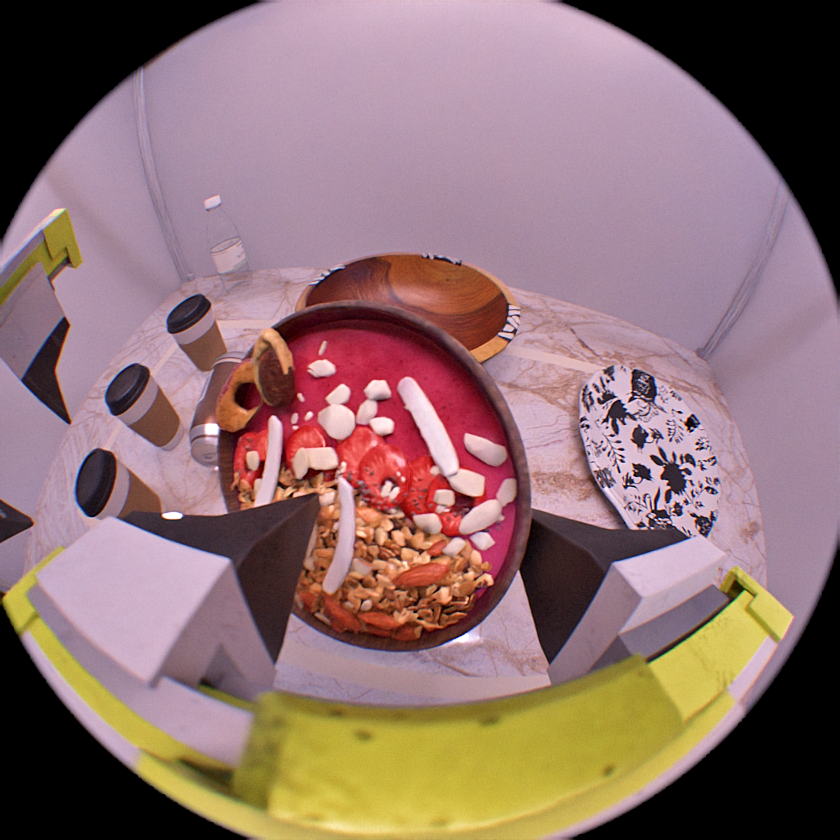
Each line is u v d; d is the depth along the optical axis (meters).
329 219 0.413
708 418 0.309
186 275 0.523
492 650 0.173
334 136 0.280
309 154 0.307
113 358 0.380
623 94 0.107
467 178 0.321
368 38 0.118
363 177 0.342
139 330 0.428
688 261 0.282
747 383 0.271
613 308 0.429
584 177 0.261
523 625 0.184
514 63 0.133
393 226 0.414
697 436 0.270
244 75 0.143
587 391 0.299
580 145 0.219
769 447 0.203
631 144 0.177
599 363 0.360
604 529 0.062
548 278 0.429
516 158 0.273
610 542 0.053
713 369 0.378
